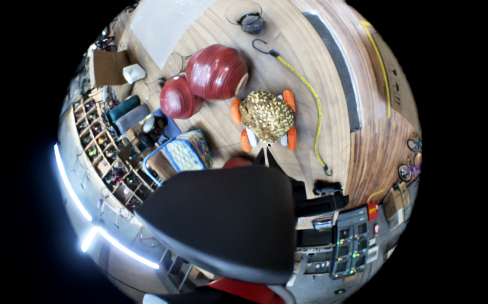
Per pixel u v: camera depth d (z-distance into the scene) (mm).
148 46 197
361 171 1024
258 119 193
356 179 1141
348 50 356
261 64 202
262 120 192
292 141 236
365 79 426
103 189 1771
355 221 1266
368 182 1044
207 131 387
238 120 252
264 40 160
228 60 140
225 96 189
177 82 194
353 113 714
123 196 2443
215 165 503
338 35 304
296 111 247
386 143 576
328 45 442
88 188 1123
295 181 83
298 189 83
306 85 197
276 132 202
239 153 405
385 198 888
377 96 421
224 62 139
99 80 104
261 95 181
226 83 161
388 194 782
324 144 268
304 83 196
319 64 152
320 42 115
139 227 2505
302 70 179
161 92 199
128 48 186
